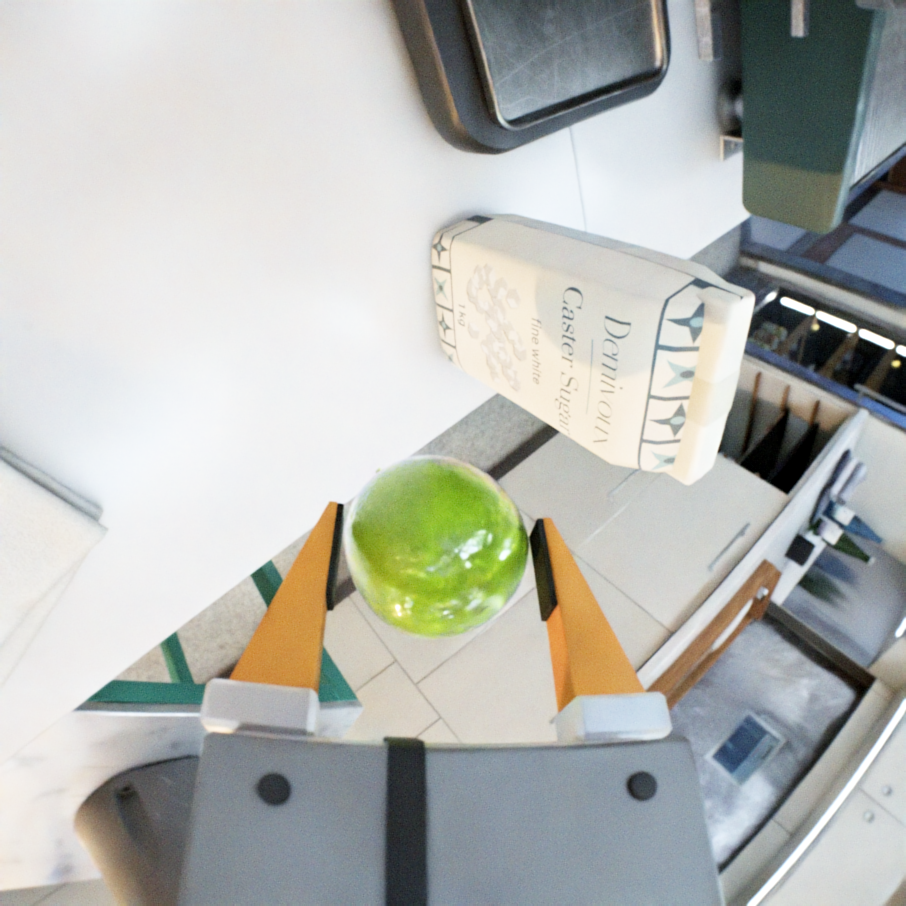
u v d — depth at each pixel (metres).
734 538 1.362
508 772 0.092
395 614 0.153
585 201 0.319
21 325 0.175
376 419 0.315
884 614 1.600
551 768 0.094
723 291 0.174
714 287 0.177
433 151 0.243
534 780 0.092
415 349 0.305
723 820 1.450
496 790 0.090
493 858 0.081
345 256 0.249
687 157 0.352
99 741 0.439
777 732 1.578
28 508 0.200
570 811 0.088
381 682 1.428
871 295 1.765
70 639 0.258
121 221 0.180
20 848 0.437
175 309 0.213
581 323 0.205
